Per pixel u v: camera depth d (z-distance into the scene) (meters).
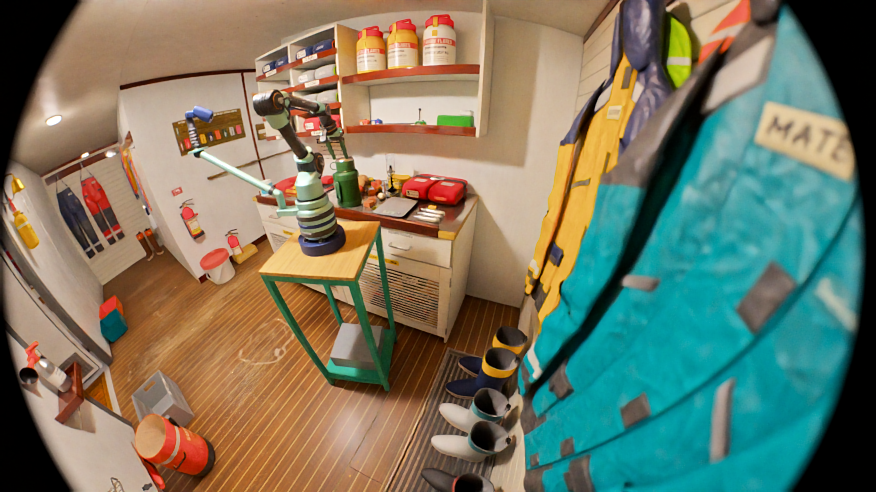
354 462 0.833
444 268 1.089
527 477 0.322
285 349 1.338
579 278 0.279
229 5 0.516
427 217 1.035
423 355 1.383
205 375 1.053
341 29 0.854
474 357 1.255
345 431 0.960
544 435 0.316
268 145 2.238
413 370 1.293
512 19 0.773
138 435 0.415
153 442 0.476
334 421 0.997
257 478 0.666
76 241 1.086
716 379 0.083
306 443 0.874
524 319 1.384
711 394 0.081
